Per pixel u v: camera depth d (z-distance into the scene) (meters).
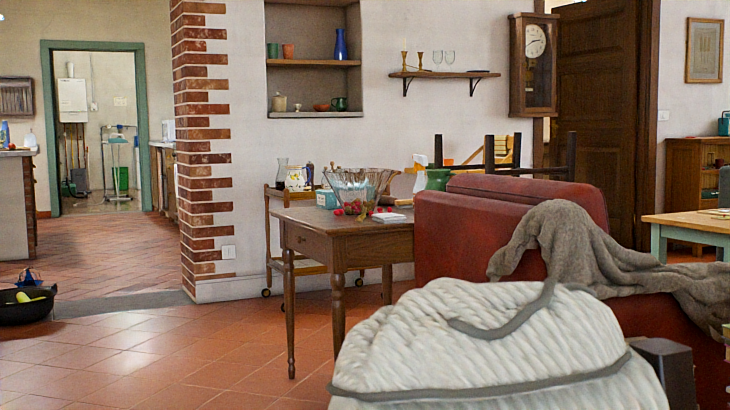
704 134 5.987
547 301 0.404
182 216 4.625
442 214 2.281
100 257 6.041
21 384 3.045
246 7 4.349
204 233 4.370
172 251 6.275
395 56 4.779
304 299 4.456
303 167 4.225
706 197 5.609
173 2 4.456
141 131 9.184
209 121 4.324
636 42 5.737
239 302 4.408
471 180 2.298
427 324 0.395
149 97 9.198
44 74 8.668
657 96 5.719
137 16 9.047
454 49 4.955
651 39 5.642
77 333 3.792
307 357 3.335
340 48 4.726
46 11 8.627
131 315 4.142
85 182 12.411
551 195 1.918
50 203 8.844
